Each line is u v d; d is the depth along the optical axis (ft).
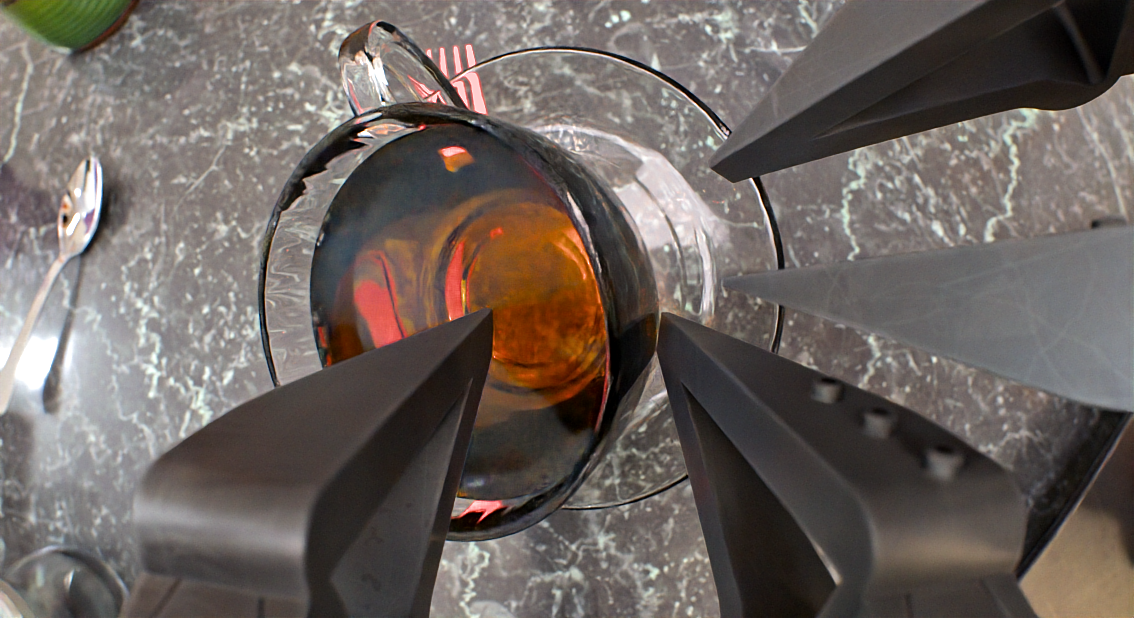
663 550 0.767
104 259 0.750
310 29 0.816
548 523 0.761
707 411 0.297
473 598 0.741
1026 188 0.883
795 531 0.275
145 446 0.725
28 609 0.476
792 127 0.275
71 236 0.739
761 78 0.859
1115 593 0.688
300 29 0.815
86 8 0.691
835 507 0.170
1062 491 0.823
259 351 0.756
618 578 0.758
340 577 0.247
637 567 0.762
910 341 0.210
